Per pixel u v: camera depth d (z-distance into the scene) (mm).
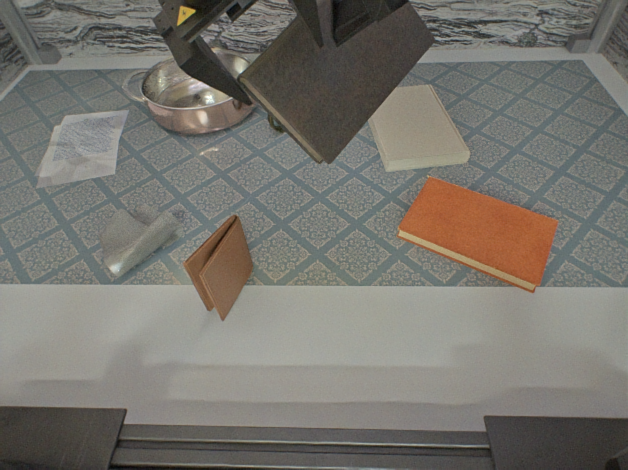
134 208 735
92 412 462
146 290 621
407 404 499
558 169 762
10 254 675
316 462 427
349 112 441
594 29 1015
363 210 712
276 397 510
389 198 728
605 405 490
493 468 417
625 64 952
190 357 549
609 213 687
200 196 749
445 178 757
